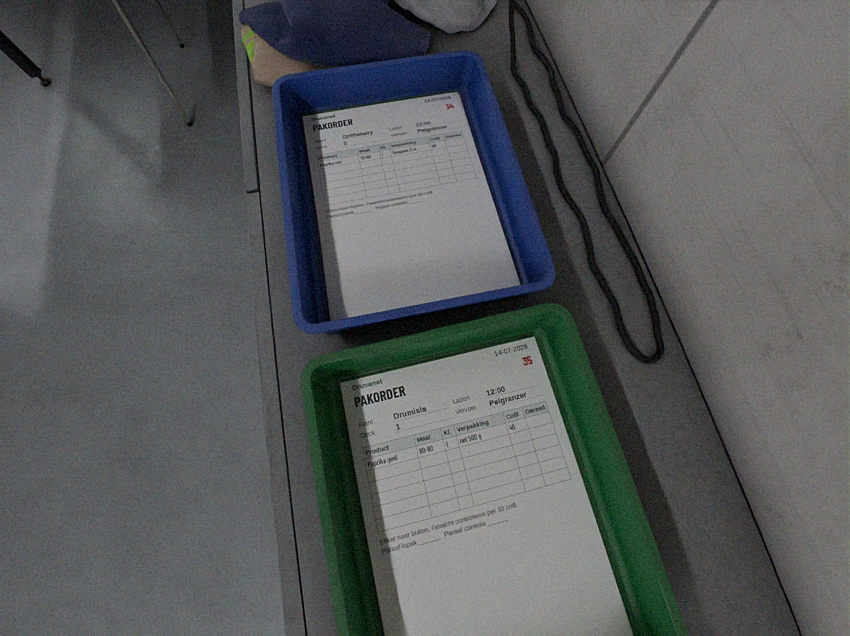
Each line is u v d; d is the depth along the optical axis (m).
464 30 0.532
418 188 0.443
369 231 0.424
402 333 0.394
